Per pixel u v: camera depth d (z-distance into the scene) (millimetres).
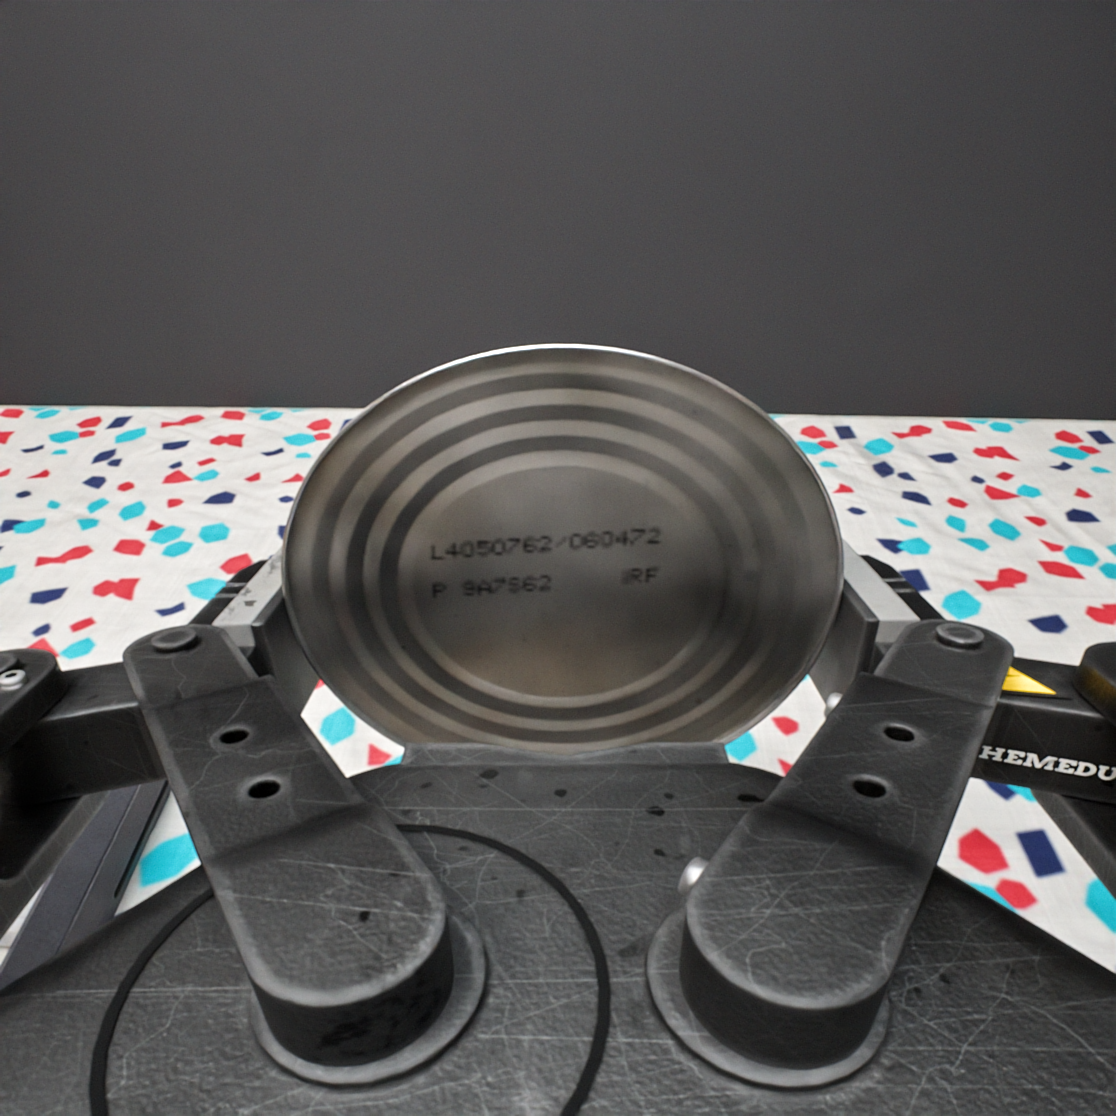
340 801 60
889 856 51
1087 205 506
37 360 649
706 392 98
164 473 594
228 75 477
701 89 468
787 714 399
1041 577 480
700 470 101
